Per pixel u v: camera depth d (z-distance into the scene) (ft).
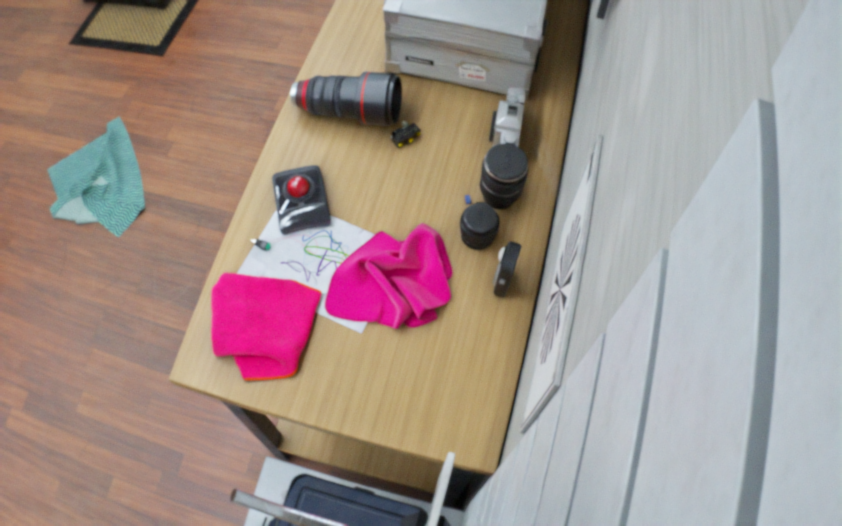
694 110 1.182
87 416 6.026
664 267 0.897
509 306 3.757
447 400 3.528
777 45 0.773
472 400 3.529
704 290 0.670
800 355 0.412
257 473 5.865
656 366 0.784
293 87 4.165
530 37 3.855
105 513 5.627
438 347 3.652
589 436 1.061
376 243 3.890
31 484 5.693
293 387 3.545
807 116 0.475
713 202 0.703
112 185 7.120
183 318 6.491
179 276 6.683
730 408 0.517
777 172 0.576
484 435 3.449
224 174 7.204
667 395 0.707
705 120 1.092
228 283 3.726
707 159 1.039
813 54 0.474
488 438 3.442
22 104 7.693
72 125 7.521
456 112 4.320
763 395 0.485
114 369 6.243
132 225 6.929
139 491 5.740
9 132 7.501
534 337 3.429
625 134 1.974
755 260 0.542
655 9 1.814
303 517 0.729
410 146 4.201
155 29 8.166
